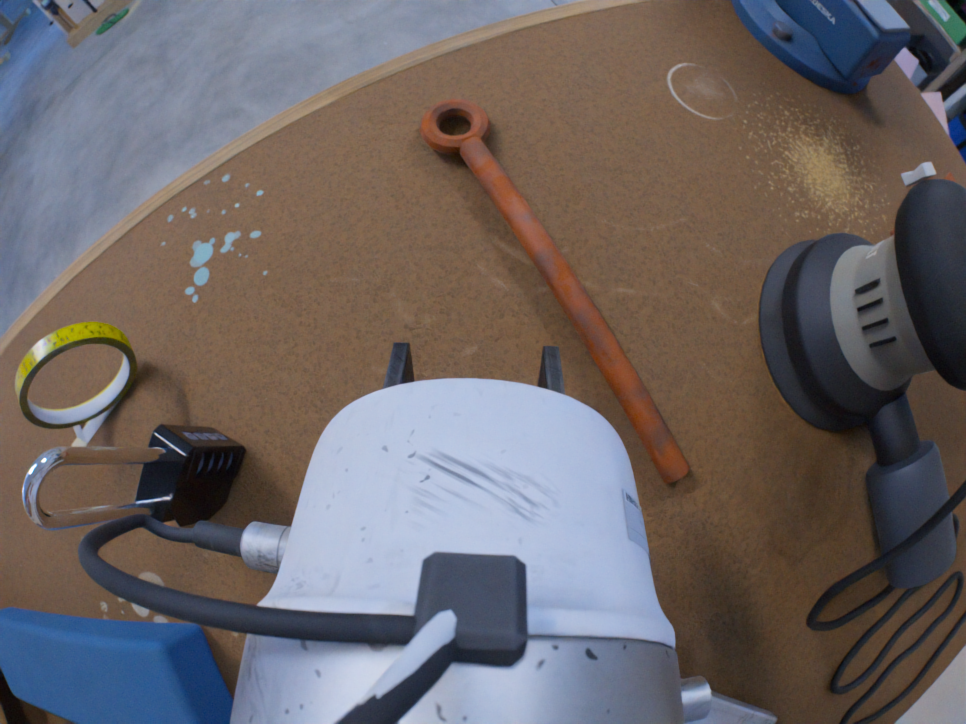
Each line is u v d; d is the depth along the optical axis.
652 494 0.225
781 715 0.190
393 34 1.370
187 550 0.231
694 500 0.223
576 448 0.083
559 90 0.270
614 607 0.057
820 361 0.194
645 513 0.224
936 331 0.116
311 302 0.253
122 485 0.240
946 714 0.130
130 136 1.388
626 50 0.276
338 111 0.276
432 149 0.266
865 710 0.179
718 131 0.261
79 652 0.171
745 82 0.268
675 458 0.213
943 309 0.111
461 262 0.252
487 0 1.383
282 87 1.355
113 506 0.151
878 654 0.189
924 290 0.118
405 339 0.246
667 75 0.270
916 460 0.163
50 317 0.267
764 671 0.199
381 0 1.415
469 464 0.076
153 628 0.202
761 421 0.228
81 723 0.159
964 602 0.183
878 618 0.196
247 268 0.259
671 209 0.252
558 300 0.236
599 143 0.262
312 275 0.256
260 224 0.264
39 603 0.224
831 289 0.190
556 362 0.117
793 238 0.246
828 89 0.267
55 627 0.182
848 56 0.224
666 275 0.245
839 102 0.264
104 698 0.165
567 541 0.067
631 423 0.224
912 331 0.133
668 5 0.285
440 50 0.282
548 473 0.077
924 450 0.165
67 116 1.484
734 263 0.245
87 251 0.274
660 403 0.233
